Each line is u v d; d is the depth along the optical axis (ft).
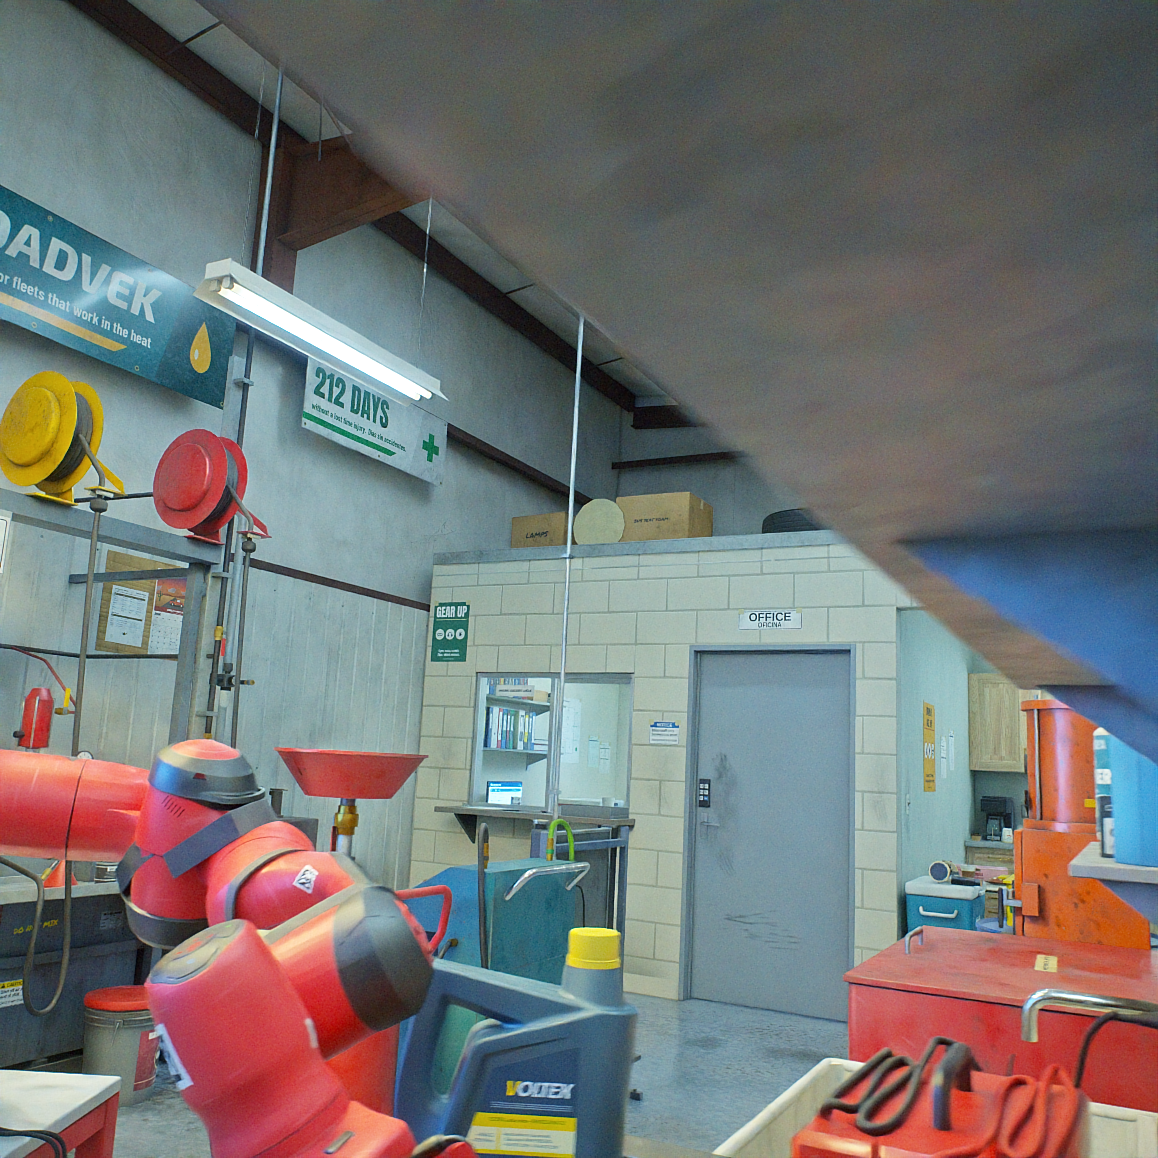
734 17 0.481
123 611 17.316
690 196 0.634
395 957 2.493
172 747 3.651
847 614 20.140
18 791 3.622
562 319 29.885
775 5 0.472
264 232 16.286
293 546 21.752
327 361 13.793
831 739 20.174
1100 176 0.591
